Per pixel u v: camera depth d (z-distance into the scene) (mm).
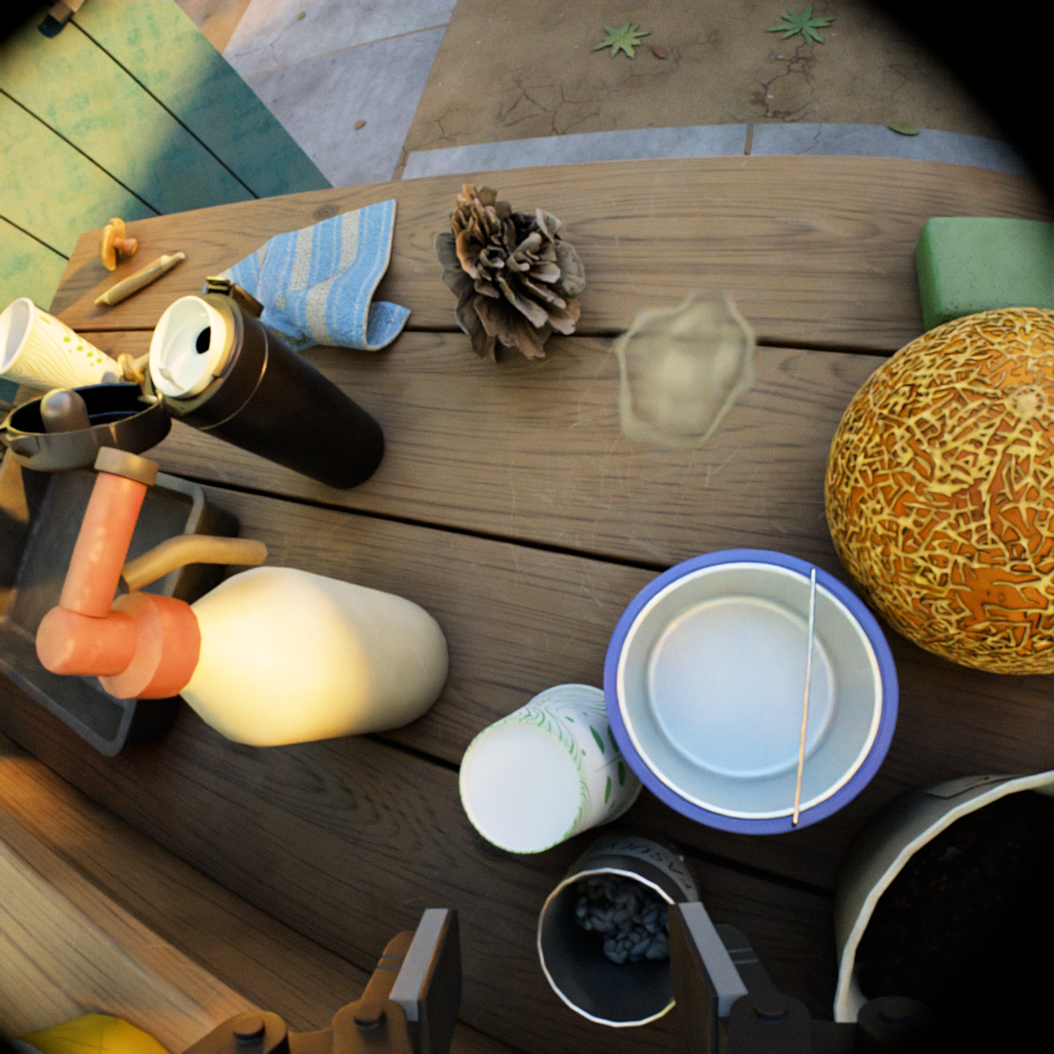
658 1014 223
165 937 334
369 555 422
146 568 210
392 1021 87
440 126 1594
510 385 407
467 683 373
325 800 394
